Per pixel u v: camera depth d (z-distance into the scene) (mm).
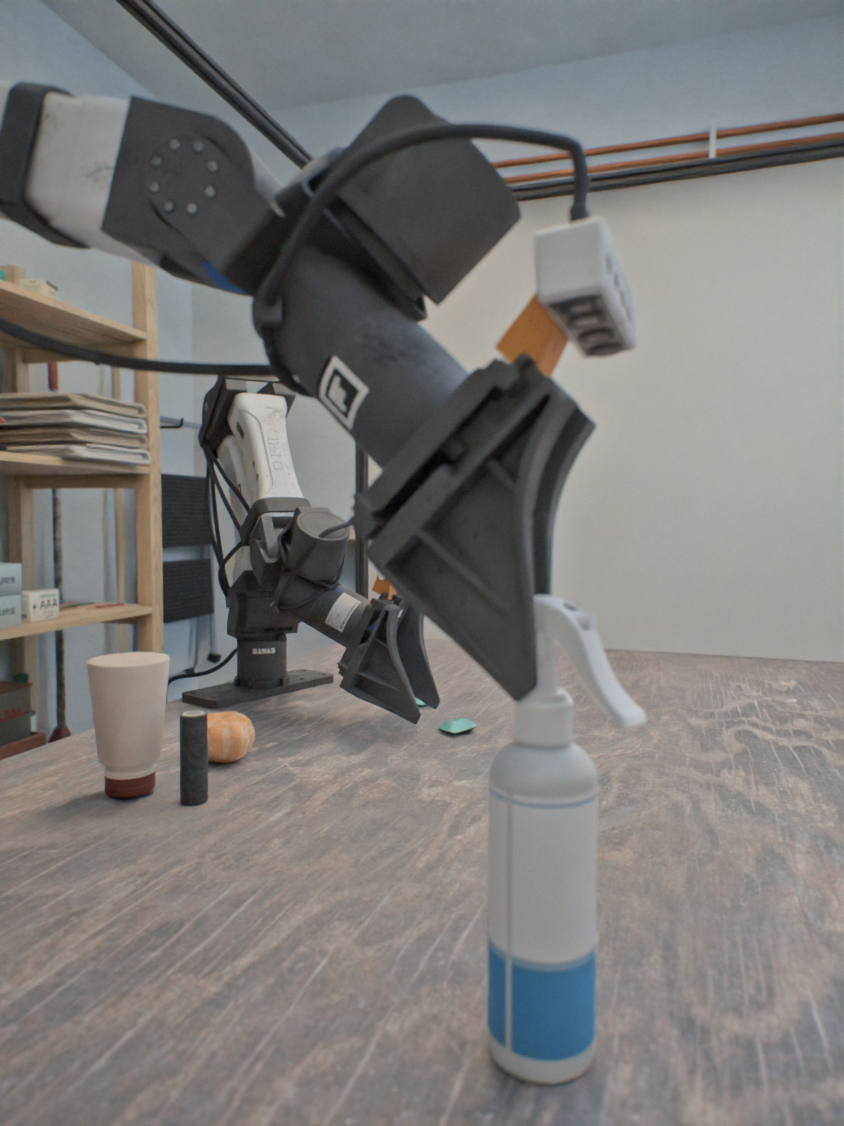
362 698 798
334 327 330
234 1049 334
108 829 566
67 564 2283
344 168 300
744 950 412
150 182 332
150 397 1912
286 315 339
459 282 353
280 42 2327
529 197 1349
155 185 331
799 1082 318
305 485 2751
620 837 554
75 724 2329
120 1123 295
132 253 378
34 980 384
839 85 2216
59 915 446
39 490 2178
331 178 303
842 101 2215
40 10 2167
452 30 2265
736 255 1259
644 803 621
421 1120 296
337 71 2470
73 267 2287
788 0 2148
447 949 410
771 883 488
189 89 2582
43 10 2177
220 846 537
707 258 1272
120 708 609
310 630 2776
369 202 331
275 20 2227
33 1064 327
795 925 438
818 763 728
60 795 636
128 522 2533
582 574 1362
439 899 463
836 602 1240
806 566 1250
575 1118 297
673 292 1291
